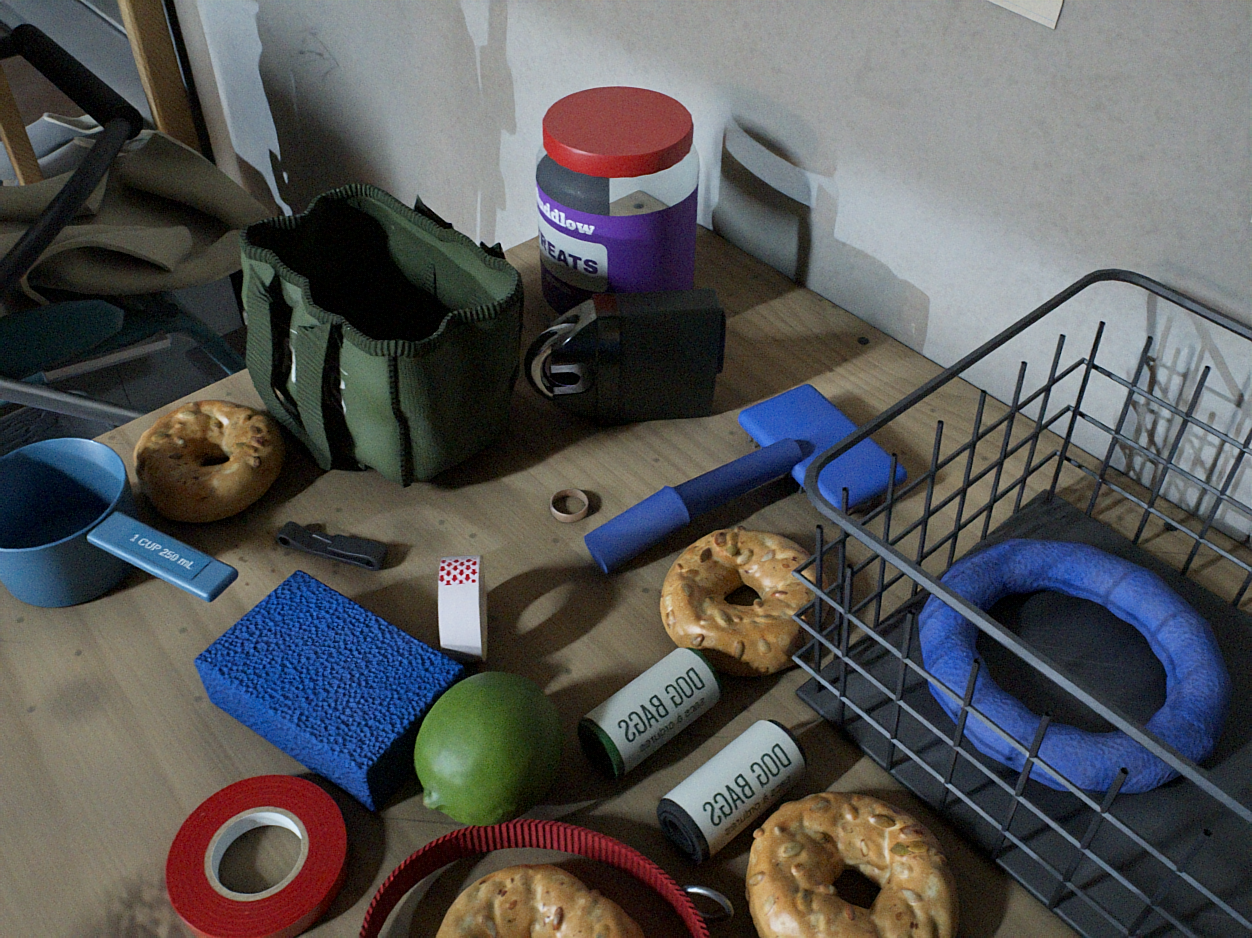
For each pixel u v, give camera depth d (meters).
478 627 0.546
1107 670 0.572
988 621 0.411
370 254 0.736
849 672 0.571
